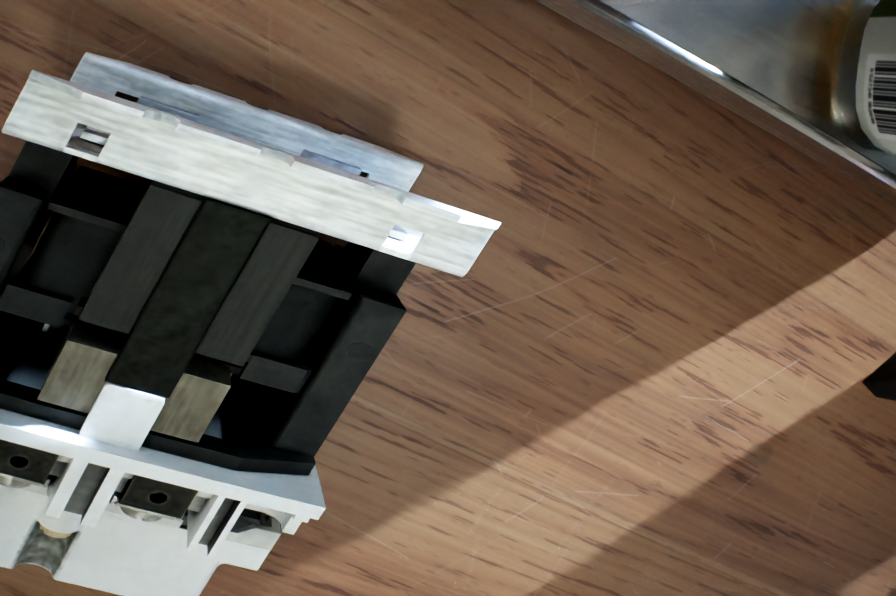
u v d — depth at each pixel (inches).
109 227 7.39
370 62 10.03
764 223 11.29
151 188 6.93
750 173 11.09
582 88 10.49
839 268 11.62
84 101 6.23
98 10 9.42
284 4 9.72
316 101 10.04
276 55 9.85
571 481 11.76
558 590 12.17
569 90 10.47
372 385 10.98
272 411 8.90
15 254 7.33
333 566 11.52
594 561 12.14
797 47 10.62
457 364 11.09
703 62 9.52
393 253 7.34
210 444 7.75
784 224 11.34
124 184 8.84
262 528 8.31
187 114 8.69
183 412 7.53
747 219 11.24
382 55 10.03
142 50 9.60
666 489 12.03
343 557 11.51
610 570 12.22
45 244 7.47
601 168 10.77
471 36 10.13
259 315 7.36
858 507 12.66
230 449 7.79
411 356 10.97
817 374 11.97
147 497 7.54
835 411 12.17
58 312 7.46
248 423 8.44
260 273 7.25
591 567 12.16
